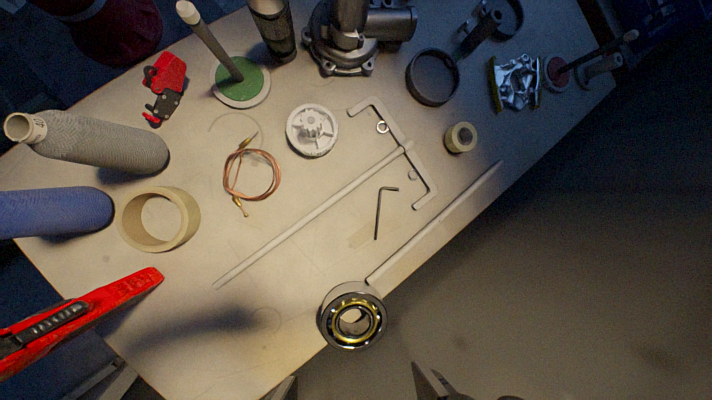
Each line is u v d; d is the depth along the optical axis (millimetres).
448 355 190
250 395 257
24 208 145
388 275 292
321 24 219
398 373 204
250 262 242
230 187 248
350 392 218
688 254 133
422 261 302
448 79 299
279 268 262
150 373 233
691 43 364
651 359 107
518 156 334
